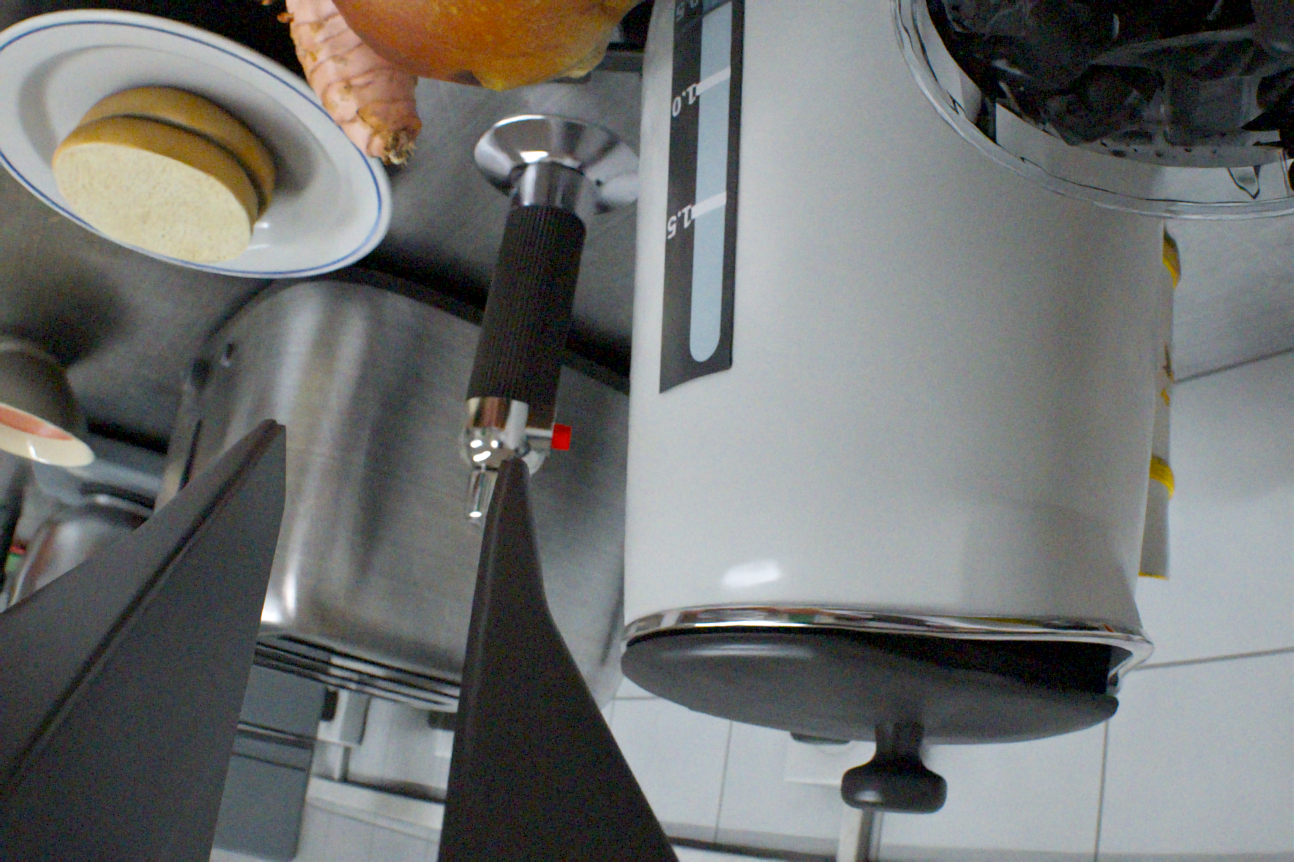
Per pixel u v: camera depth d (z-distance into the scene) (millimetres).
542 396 399
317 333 528
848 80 225
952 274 209
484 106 413
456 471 543
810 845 642
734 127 238
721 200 235
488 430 388
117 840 87
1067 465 200
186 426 636
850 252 214
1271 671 435
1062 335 207
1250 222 390
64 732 75
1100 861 476
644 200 273
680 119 256
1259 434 479
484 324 411
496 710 86
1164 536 374
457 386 551
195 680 104
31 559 917
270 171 440
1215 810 435
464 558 538
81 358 752
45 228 556
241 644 117
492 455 388
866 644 198
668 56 271
